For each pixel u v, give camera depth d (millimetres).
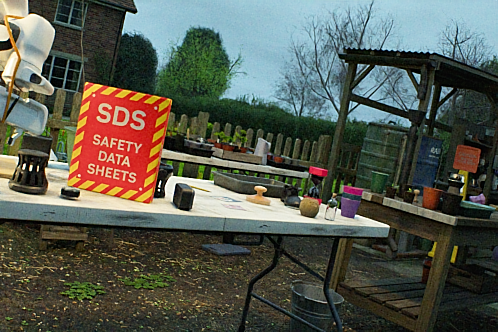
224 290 3477
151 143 1626
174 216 1588
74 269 3209
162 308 2915
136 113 1621
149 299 3004
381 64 6062
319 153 6579
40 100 4237
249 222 1778
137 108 1620
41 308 2516
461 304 3198
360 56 6156
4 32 1293
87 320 2517
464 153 5647
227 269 3993
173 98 24487
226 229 1721
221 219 1702
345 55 6323
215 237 4997
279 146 6092
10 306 2441
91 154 1629
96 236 4091
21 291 2657
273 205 2204
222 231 1759
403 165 5641
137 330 2542
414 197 3137
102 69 20764
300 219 1981
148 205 1617
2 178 1514
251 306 3268
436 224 2785
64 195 1431
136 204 1590
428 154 6526
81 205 1403
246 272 4024
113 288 3048
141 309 2827
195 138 4406
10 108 1278
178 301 3069
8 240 3452
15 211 1284
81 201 1454
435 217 2739
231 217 1728
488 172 6962
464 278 3641
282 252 2436
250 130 5768
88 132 1625
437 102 7688
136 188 1635
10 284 2713
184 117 5192
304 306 2816
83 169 1632
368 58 6078
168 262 3820
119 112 1621
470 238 2883
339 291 3204
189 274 3653
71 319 2482
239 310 3154
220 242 4843
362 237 2239
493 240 3087
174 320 2774
